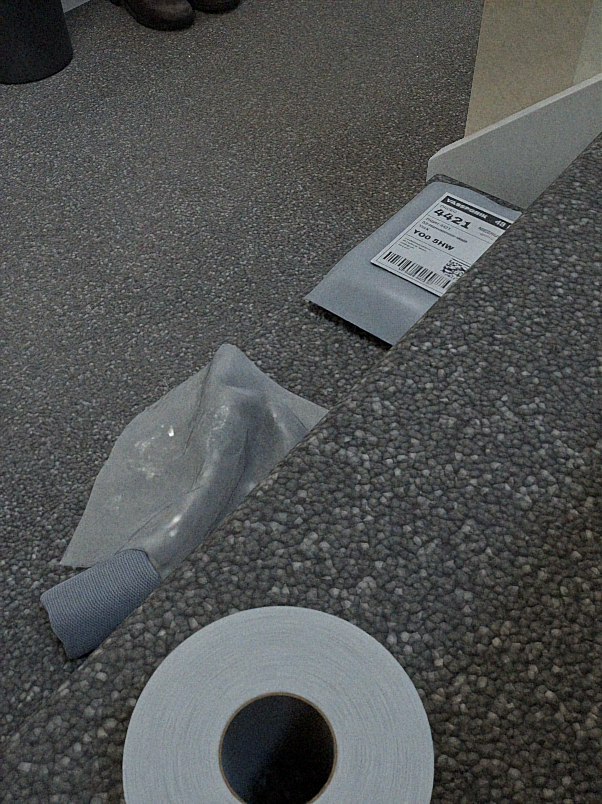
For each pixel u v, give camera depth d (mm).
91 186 1338
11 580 651
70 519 687
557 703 376
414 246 826
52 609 577
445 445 475
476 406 493
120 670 392
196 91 1525
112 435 1002
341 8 1739
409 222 855
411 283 793
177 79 1557
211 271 1192
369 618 407
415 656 393
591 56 801
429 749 273
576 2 774
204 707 284
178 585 421
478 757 362
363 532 439
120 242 1241
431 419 487
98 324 1127
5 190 1338
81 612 576
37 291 1175
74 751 368
